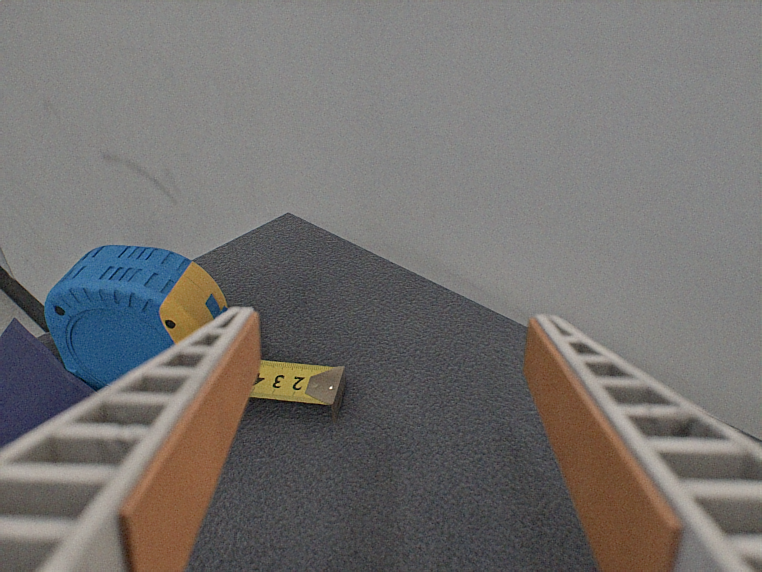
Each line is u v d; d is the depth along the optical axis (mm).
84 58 717
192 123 616
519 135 364
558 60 327
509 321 361
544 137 354
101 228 948
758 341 322
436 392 318
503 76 354
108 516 56
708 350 344
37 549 53
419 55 387
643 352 375
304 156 516
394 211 471
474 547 249
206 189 659
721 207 304
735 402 348
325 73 453
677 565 58
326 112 472
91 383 304
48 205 1085
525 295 419
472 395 315
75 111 807
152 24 583
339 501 268
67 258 1157
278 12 457
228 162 603
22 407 309
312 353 344
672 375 368
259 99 522
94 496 61
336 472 280
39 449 68
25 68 860
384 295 384
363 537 254
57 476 61
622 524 68
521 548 248
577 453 84
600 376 94
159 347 281
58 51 758
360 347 347
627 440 70
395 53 400
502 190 392
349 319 367
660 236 333
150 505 63
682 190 314
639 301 360
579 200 357
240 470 282
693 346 350
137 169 757
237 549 251
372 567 243
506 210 397
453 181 416
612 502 71
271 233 448
